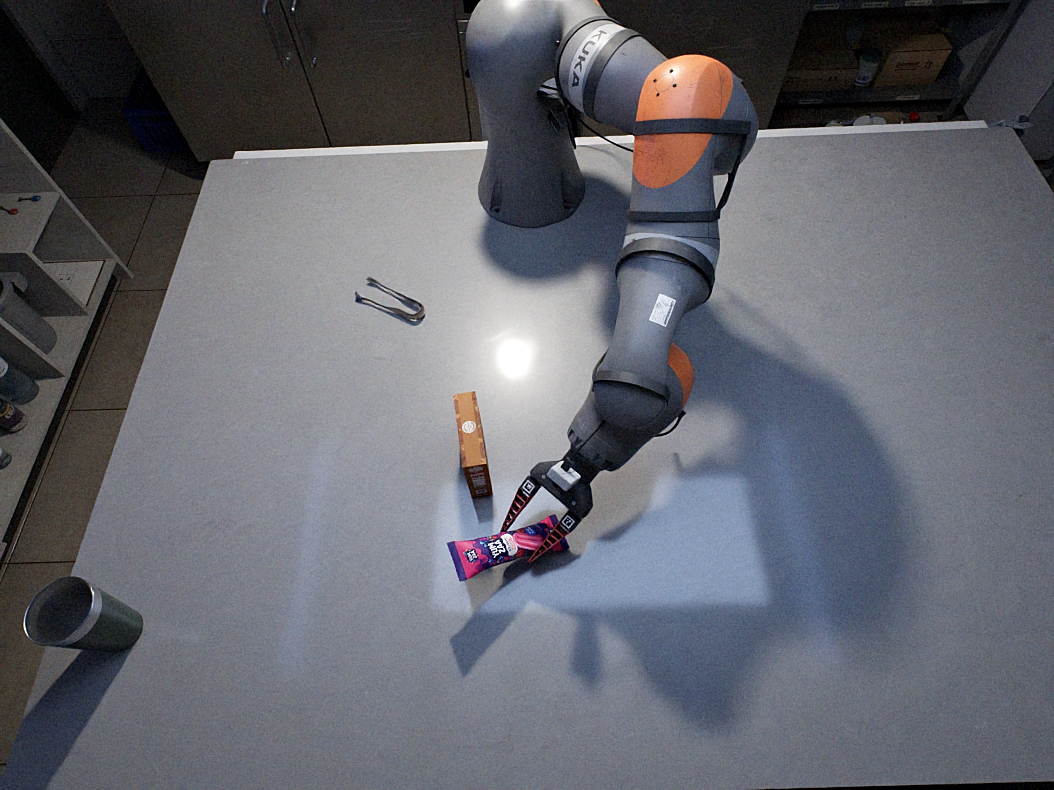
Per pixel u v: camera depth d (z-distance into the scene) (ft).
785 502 3.494
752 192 4.714
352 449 3.731
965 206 4.582
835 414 3.760
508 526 3.250
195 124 8.107
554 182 4.400
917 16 8.989
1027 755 2.864
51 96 9.607
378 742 2.959
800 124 9.364
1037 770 2.834
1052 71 7.678
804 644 3.123
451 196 4.781
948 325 4.061
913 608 3.195
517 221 4.564
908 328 4.057
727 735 2.934
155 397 3.951
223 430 3.819
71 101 9.868
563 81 3.366
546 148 4.175
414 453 3.707
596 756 2.906
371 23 7.059
